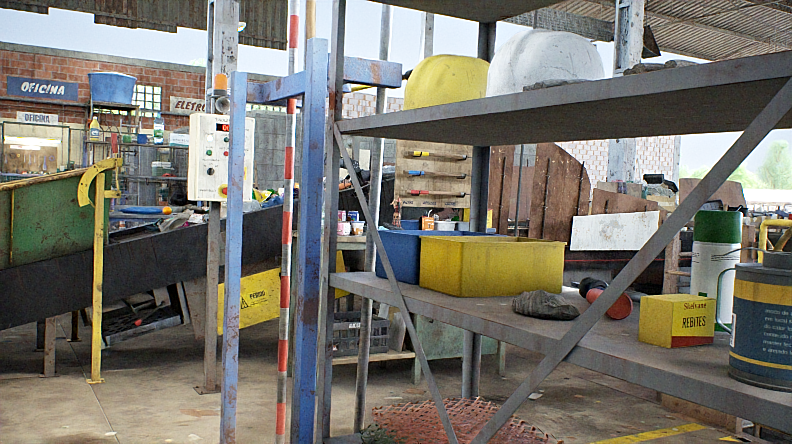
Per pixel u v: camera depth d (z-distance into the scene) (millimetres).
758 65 691
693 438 3390
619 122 1100
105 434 3105
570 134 1334
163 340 5019
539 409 3752
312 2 1950
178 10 18540
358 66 1694
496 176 5076
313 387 1688
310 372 1682
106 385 3856
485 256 1290
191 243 4309
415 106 1417
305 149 1662
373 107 21190
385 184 4949
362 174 4182
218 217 3791
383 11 1765
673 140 27817
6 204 3734
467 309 1145
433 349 4209
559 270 1374
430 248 1359
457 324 1126
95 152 17466
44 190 3803
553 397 3992
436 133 1436
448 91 1392
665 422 3621
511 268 1320
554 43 1160
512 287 1323
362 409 1867
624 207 5754
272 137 9293
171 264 4257
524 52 1165
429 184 4574
